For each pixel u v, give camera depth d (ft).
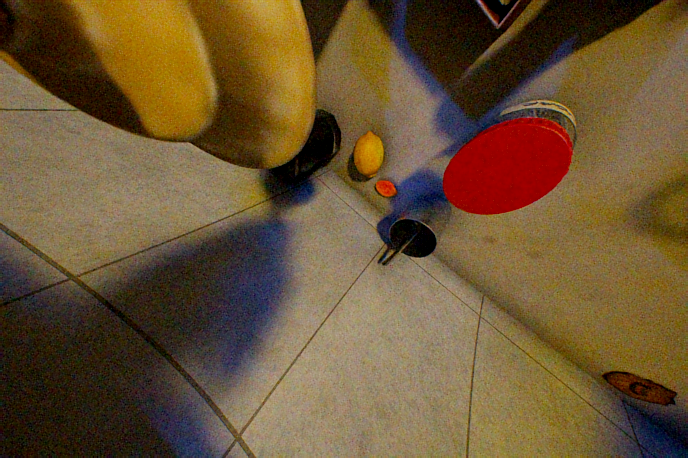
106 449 0.536
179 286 0.710
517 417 0.909
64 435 0.533
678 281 0.803
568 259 0.906
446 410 0.813
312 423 0.651
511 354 1.064
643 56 0.609
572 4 0.618
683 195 0.695
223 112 0.206
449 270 1.238
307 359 0.719
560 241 0.882
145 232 0.767
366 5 0.831
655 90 0.625
